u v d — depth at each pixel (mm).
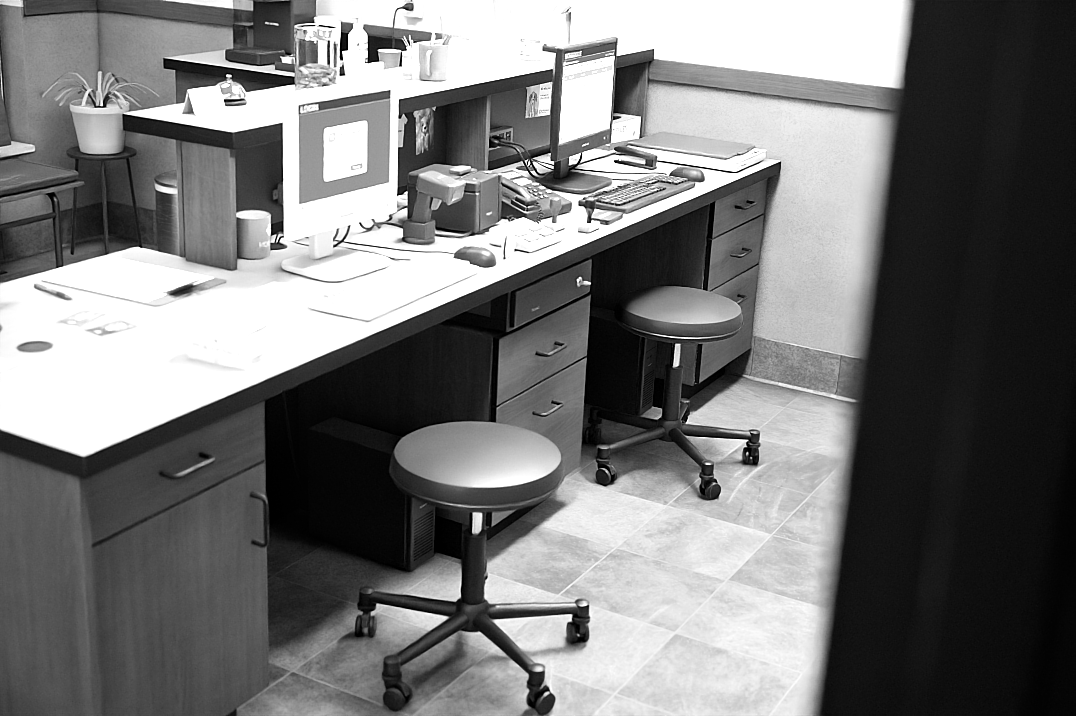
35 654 2373
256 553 2669
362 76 3686
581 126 4052
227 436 2525
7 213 5784
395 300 2945
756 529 3796
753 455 4184
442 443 2964
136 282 3019
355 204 3176
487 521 3477
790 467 4202
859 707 638
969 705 594
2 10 5688
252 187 3347
